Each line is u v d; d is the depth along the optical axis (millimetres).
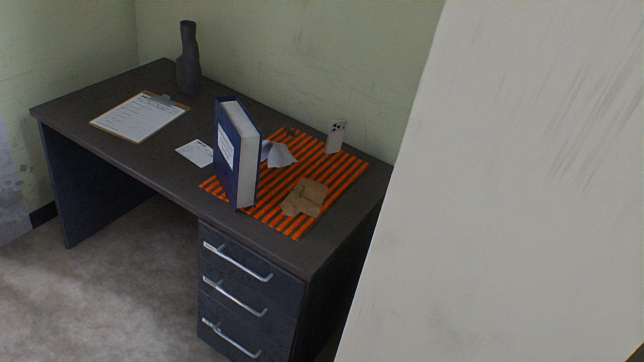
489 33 664
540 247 773
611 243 710
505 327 883
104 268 2265
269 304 1609
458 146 766
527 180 733
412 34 1673
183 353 2003
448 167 792
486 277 854
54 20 2004
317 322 1818
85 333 2004
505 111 702
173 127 1908
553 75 647
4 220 2218
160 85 2133
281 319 1613
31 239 2328
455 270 882
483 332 915
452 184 803
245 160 1487
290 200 1648
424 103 762
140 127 1867
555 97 658
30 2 1889
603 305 762
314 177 1797
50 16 1982
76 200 2217
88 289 2166
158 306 2155
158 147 1797
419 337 1012
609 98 625
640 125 621
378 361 1120
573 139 671
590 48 610
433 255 893
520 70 665
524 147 712
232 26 2065
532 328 853
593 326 789
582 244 734
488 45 672
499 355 921
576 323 802
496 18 651
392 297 999
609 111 632
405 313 1001
